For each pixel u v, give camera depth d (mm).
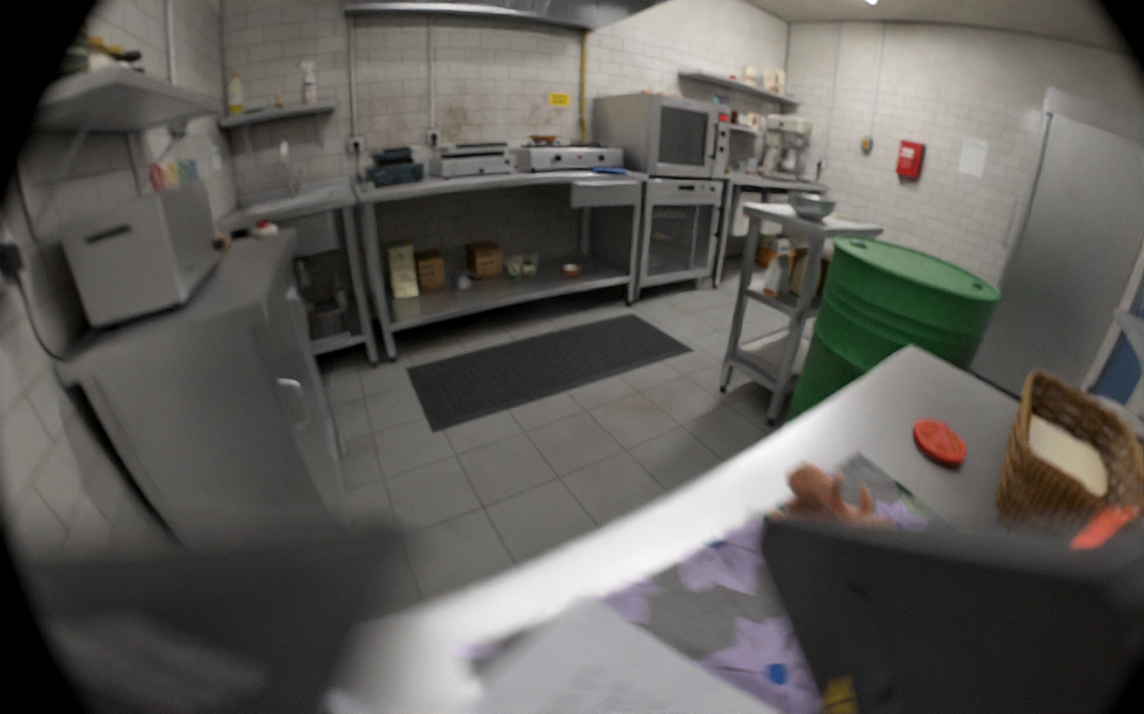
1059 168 1497
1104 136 1194
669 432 1784
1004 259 2429
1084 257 1511
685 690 172
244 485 700
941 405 399
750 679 175
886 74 2754
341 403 1824
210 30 1165
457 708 158
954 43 2154
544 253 3145
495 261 2674
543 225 3032
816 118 3501
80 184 452
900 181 3022
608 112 2686
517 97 2466
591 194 2367
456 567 1165
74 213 440
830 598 66
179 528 627
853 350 1144
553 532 1313
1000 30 1805
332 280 2349
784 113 3777
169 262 513
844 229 1427
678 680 177
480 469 1539
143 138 716
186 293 565
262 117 1541
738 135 3647
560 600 218
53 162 356
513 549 1244
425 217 2526
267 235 1009
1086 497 176
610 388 2056
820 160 3593
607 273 2870
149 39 650
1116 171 1199
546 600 217
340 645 60
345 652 62
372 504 1336
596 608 213
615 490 1488
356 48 1791
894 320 1012
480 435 1708
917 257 1250
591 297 3071
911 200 2991
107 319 465
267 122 1710
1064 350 1733
